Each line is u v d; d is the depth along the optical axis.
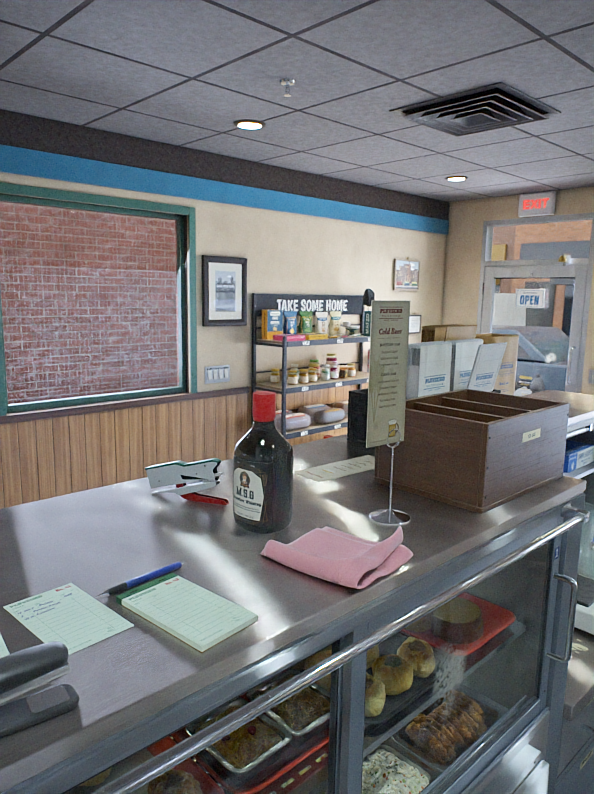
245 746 0.917
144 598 0.751
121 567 0.851
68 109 2.984
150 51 2.244
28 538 0.945
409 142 3.513
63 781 0.530
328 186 4.602
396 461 1.212
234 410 4.283
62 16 1.968
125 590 0.786
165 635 0.685
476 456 1.079
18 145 3.069
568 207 4.939
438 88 2.590
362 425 1.566
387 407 1.011
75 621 0.710
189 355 3.966
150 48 2.216
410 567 0.868
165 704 0.596
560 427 1.269
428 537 0.976
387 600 0.837
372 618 0.826
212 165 3.872
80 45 2.200
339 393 5.027
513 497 1.161
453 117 2.975
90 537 0.952
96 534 0.965
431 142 3.505
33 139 3.114
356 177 4.593
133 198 3.548
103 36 2.118
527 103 2.816
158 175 3.616
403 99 2.743
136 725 0.580
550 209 5.001
